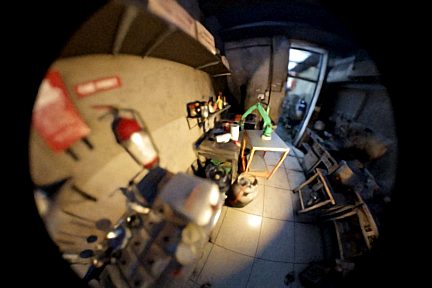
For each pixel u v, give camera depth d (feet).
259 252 1.669
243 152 5.930
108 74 0.451
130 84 0.861
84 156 0.440
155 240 0.895
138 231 0.943
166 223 1.206
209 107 2.473
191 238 0.906
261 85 4.892
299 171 4.346
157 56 0.963
